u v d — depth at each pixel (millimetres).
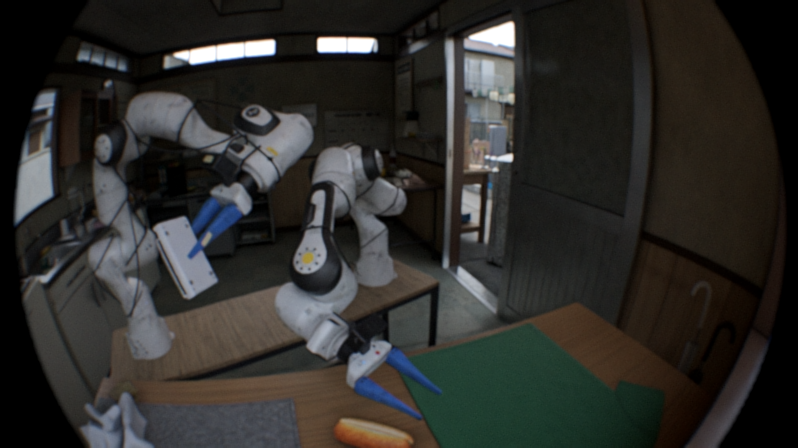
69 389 686
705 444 148
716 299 768
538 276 1793
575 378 664
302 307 623
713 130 731
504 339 843
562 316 934
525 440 516
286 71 3397
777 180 410
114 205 638
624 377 634
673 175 961
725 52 527
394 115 3988
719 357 701
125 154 590
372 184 1095
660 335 1037
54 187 1301
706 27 570
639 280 1165
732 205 694
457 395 656
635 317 1182
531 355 768
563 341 815
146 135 669
